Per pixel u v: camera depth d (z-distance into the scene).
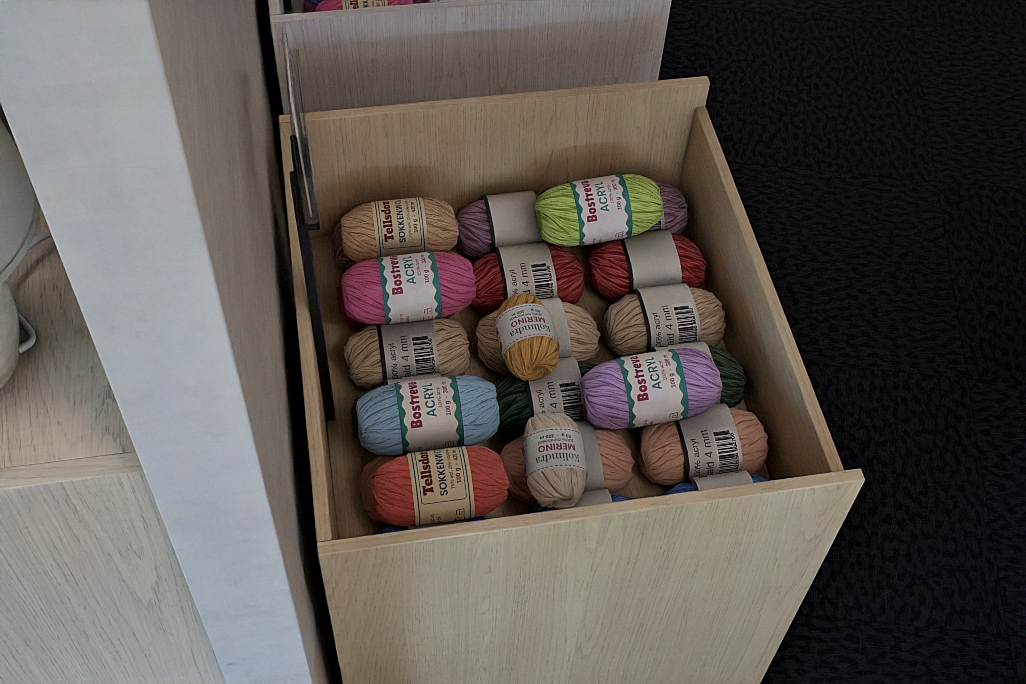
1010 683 1.938
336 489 1.506
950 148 2.643
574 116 1.644
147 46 0.590
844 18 2.887
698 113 1.661
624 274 1.633
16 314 0.918
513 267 1.620
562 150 1.691
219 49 0.978
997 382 2.282
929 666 1.950
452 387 1.415
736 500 1.271
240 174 1.050
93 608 1.060
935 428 2.216
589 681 1.609
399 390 1.412
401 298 1.509
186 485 0.903
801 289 2.396
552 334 1.490
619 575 1.367
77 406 0.937
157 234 0.692
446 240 1.590
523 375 1.485
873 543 2.075
